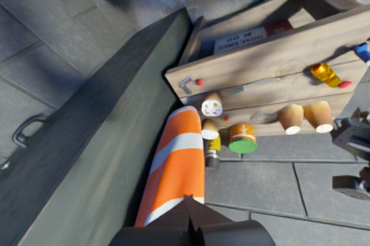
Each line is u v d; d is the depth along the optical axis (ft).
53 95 1.724
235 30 2.145
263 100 1.557
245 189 1.830
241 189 1.849
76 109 1.393
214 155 1.950
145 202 1.056
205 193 2.006
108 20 2.560
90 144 0.868
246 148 1.924
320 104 1.414
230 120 1.965
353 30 0.923
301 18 1.895
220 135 2.211
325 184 1.542
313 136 1.882
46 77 1.680
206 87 1.541
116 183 1.001
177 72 1.442
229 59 1.232
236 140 1.806
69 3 1.986
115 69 1.758
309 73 1.214
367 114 0.724
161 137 1.442
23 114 1.479
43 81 1.652
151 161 1.362
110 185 0.959
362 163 1.527
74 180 0.773
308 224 1.411
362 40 0.959
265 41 1.096
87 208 0.818
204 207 0.237
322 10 1.323
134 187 1.144
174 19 2.191
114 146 1.016
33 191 0.777
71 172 0.764
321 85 1.288
